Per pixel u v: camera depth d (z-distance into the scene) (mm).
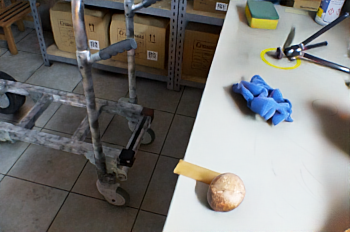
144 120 1417
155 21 1911
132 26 1250
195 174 423
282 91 575
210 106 531
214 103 537
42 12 2423
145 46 1959
